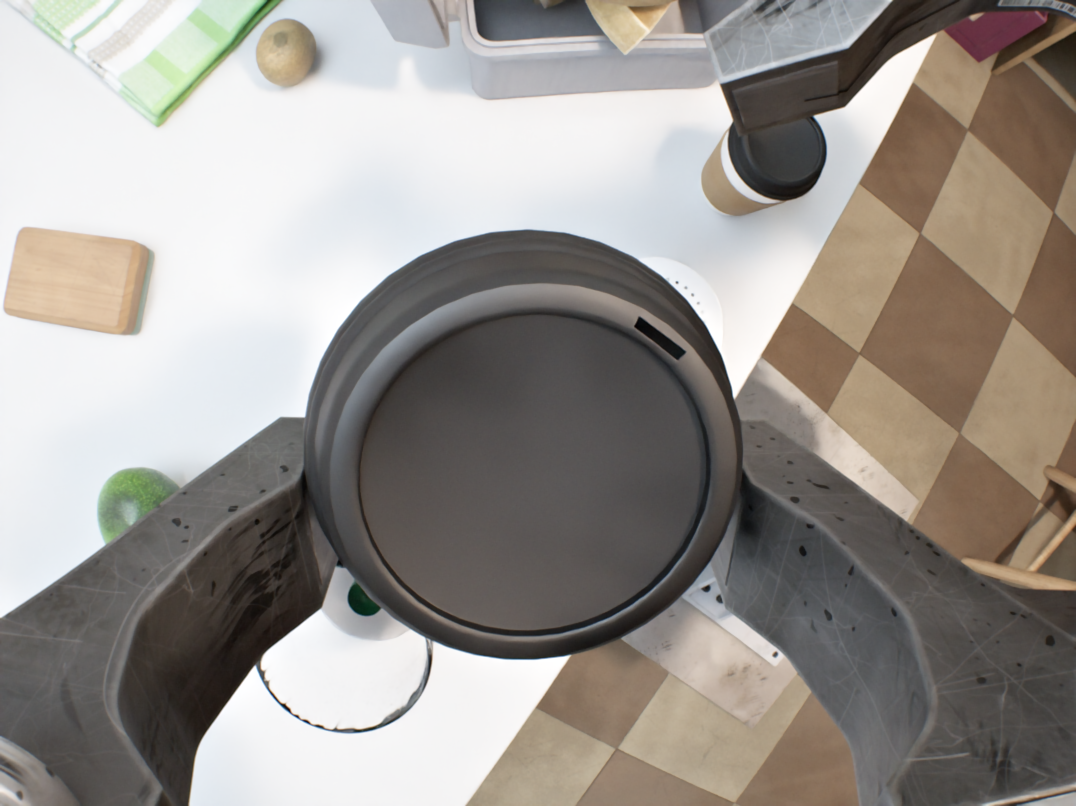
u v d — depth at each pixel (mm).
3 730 57
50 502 463
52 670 65
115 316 438
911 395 1368
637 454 98
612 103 511
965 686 67
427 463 95
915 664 73
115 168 467
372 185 491
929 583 83
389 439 93
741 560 110
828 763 1357
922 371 1371
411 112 494
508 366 92
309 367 487
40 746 56
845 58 95
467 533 98
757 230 525
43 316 432
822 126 531
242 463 106
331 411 90
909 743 69
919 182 1370
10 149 455
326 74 486
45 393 462
